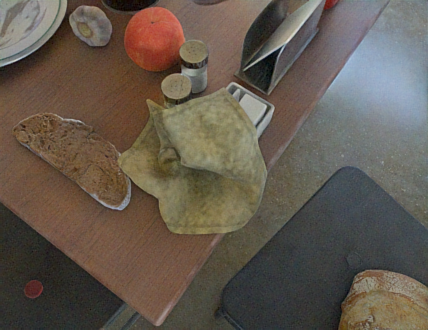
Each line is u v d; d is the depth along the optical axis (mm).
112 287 438
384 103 1454
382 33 1598
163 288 438
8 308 701
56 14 577
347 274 744
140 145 509
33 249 747
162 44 502
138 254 453
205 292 1153
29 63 564
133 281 440
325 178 1319
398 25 1619
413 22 1628
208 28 601
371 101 1456
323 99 1453
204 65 498
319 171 1329
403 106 1450
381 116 1429
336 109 1436
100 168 486
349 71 1511
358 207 802
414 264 756
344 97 1460
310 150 1362
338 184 823
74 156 489
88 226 465
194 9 617
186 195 475
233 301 718
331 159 1350
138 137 514
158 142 512
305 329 701
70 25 596
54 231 462
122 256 452
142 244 458
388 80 1499
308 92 556
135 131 522
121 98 543
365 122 1416
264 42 587
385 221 791
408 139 1392
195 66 492
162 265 449
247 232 1233
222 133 450
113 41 585
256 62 531
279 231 778
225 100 469
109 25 553
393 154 1365
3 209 778
